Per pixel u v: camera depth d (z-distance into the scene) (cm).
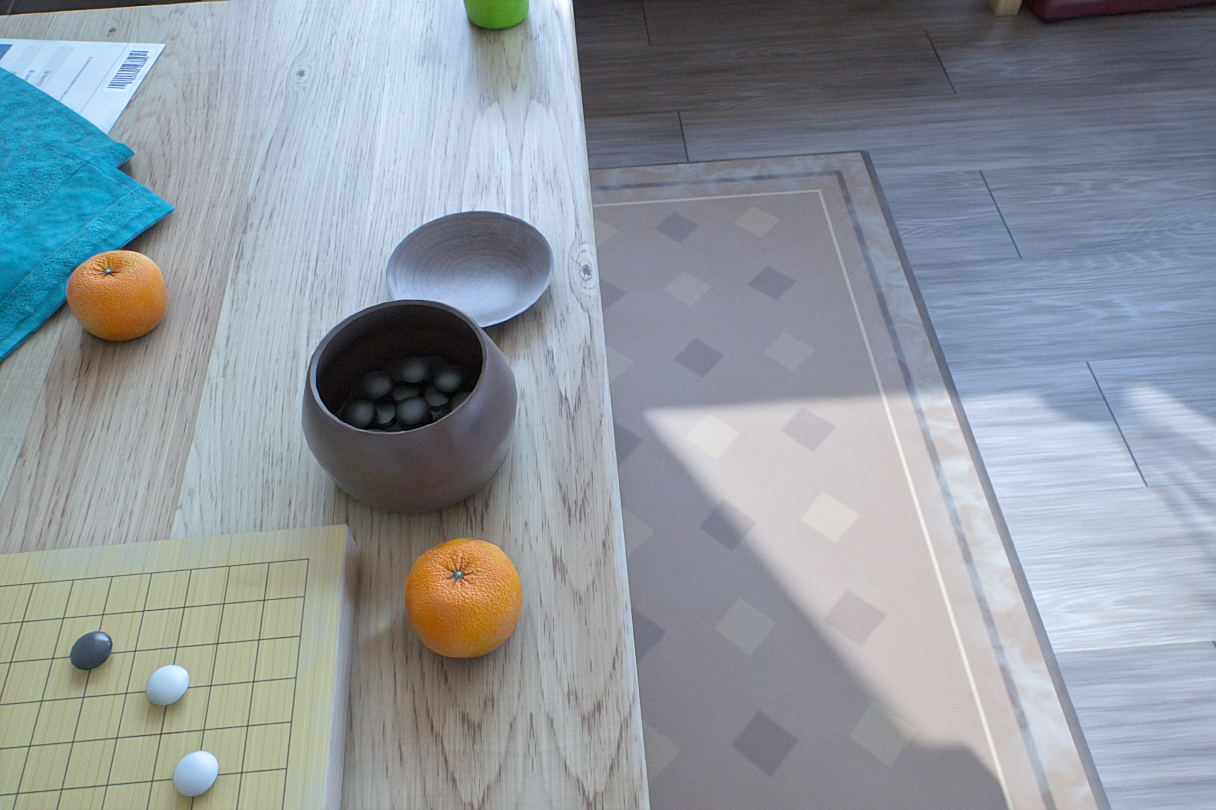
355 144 80.9
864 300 130.1
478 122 82.2
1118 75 159.5
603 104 158.5
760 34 169.4
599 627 54.3
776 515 110.5
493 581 51.1
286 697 49.2
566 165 78.5
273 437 62.9
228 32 91.6
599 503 59.2
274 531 55.1
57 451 62.7
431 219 75.0
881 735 95.2
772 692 98.1
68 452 62.6
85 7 181.0
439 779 49.5
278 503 59.8
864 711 96.7
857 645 100.9
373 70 87.2
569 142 80.2
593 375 65.2
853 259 134.8
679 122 155.1
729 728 96.1
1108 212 139.9
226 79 87.0
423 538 58.1
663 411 119.9
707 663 100.2
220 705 49.1
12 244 70.6
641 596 104.9
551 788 49.1
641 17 173.6
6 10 181.2
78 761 47.5
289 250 73.4
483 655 53.5
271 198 77.0
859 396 120.4
